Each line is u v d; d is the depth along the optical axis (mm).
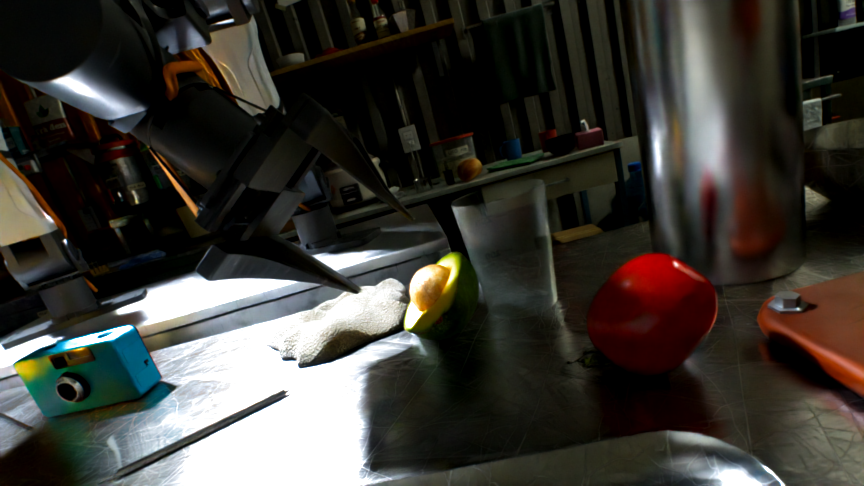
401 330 365
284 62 1821
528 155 2004
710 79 251
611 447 170
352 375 312
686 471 158
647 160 305
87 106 213
